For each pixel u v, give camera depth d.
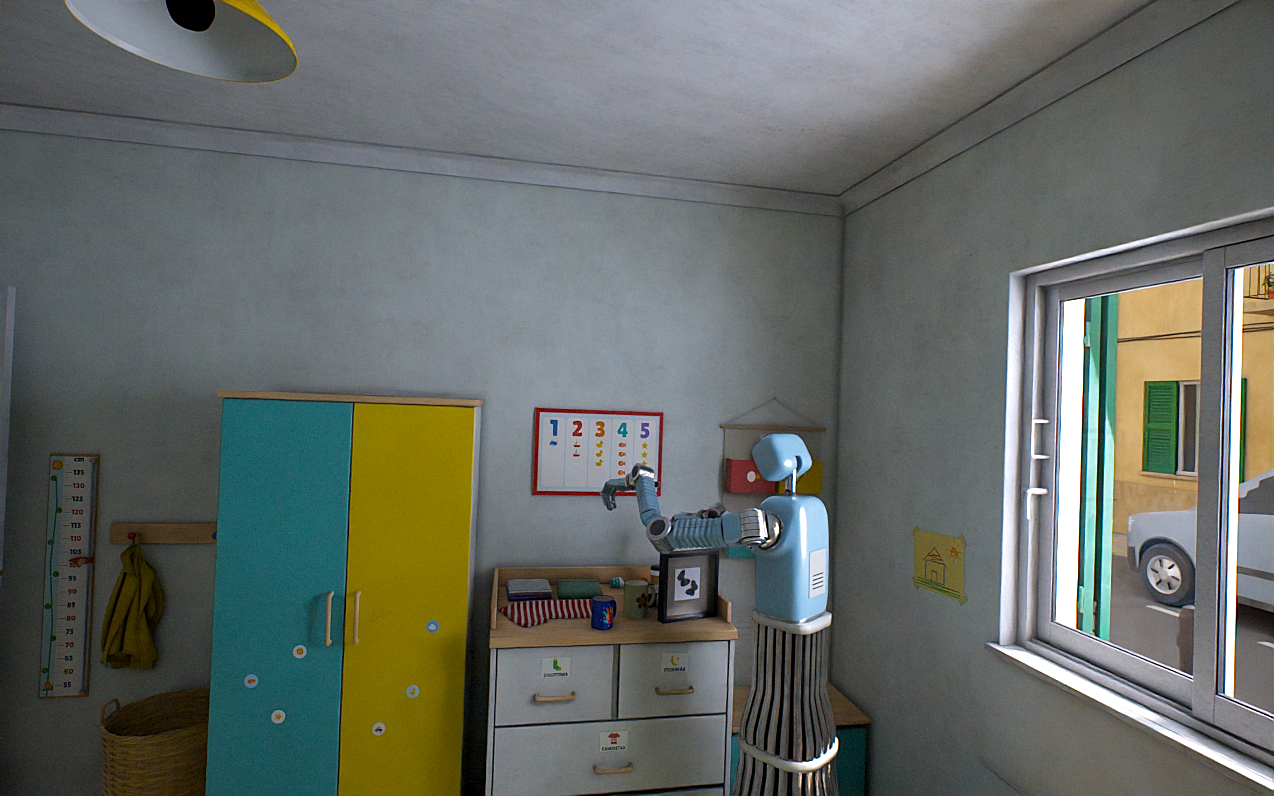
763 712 2.140
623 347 3.109
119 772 2.333
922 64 2.012
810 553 2.123
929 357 2.620
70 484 2.641
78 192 2.658
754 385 3.241
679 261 3.166
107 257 2.678
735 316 3.223
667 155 2.824
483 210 2.981
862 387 3.109
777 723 2.101
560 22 1.865
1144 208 1.746
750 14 1.792
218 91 2.380
